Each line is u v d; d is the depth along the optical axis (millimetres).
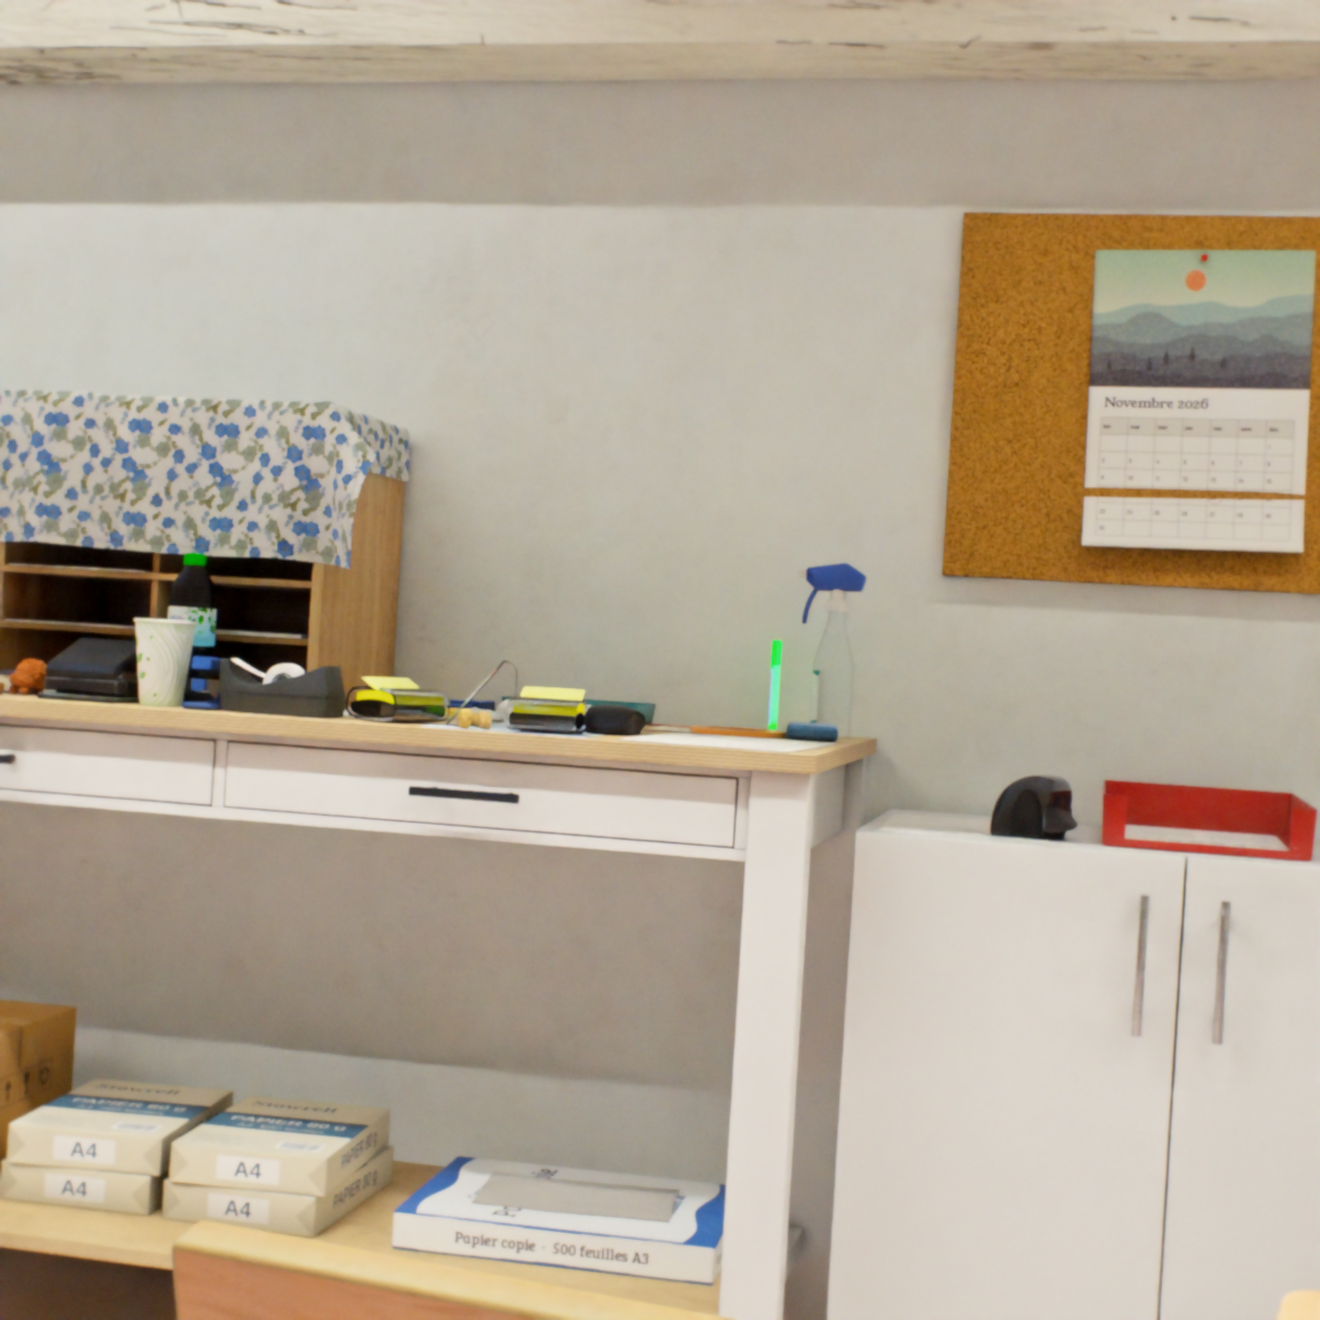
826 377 2984
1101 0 2712
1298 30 2661
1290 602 2842
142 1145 2718
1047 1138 2485
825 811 2715
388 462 3012
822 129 2988
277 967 3160
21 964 3253
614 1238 2574
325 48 2958
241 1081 3171
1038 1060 2488
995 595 2929
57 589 3069
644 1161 3033
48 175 3255
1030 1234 2488
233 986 3175
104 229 3233
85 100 3242
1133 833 2681
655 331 3040
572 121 3070
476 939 3091
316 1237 2660
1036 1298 2486
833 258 2983
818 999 2903
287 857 3158
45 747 2593
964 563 2917
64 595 3090
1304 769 2836
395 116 3130
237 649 3140
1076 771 2902
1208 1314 2443
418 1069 3109
